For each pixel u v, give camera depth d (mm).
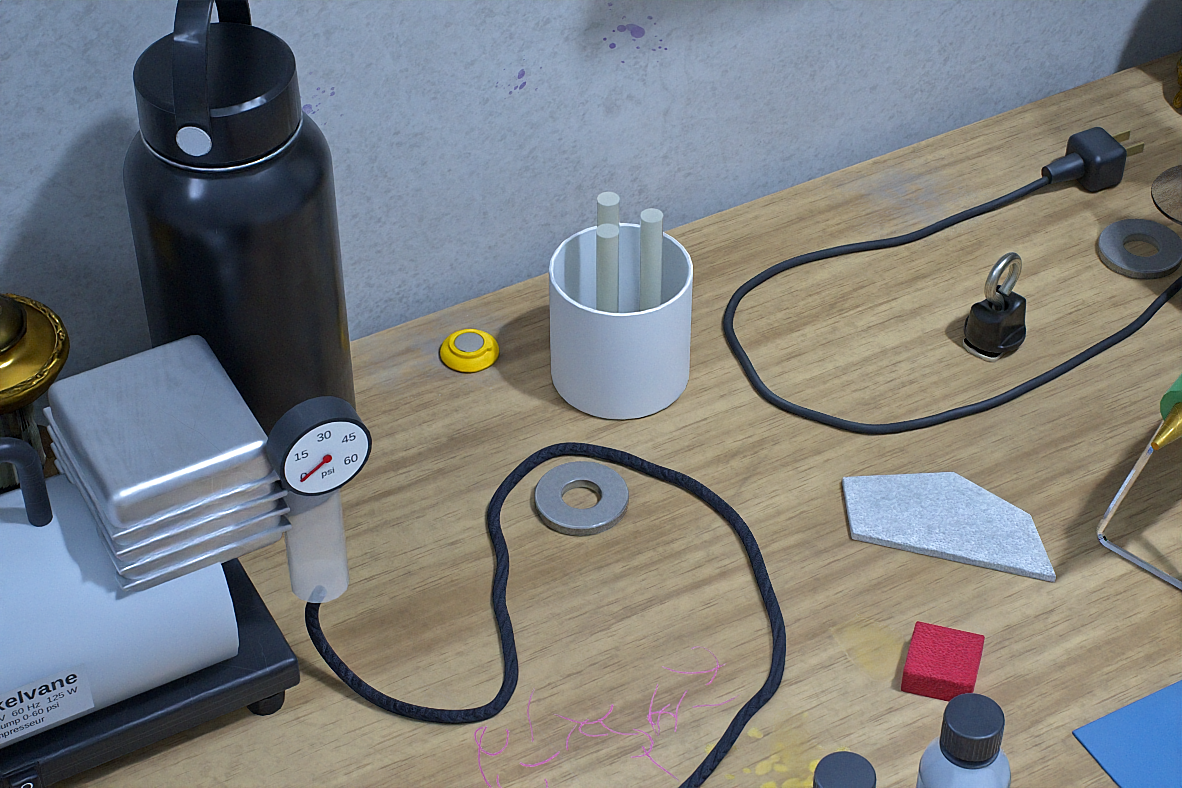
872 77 1311
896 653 1063
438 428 1169
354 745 1025
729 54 1246
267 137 990
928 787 962
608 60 1206
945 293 1243
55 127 1066
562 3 1168
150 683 991
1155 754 1019
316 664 1059
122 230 1120
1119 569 1100
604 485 1132
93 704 975
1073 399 1184
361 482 1142
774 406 1181
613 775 1014
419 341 1216
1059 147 1335
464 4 1138
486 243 1243
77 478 971
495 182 1220
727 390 1189
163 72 991
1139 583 1094
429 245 1224
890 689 1048
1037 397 1185
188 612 974
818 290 1245
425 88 1158
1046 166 1294
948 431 1168
